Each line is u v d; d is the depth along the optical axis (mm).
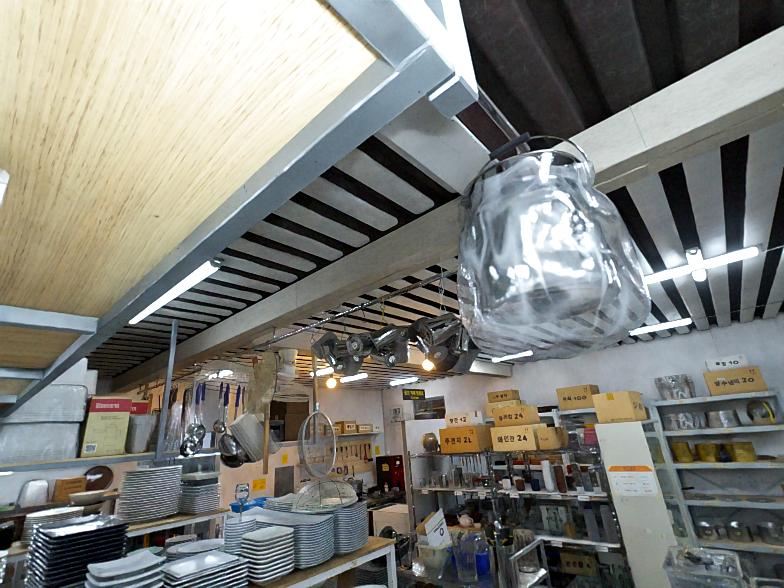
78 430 2318
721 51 996
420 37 234
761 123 1023
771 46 945
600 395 3162
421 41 237
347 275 1894
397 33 231
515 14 864
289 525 1491
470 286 2574
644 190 1590
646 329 4099
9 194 384
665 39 1005
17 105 290
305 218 1587
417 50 241
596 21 894
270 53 267
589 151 1199
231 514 1829
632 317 3866
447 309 3024
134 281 599
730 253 2299
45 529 1308
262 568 1313
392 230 1738
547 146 1360
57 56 257
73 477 3747
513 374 6035
